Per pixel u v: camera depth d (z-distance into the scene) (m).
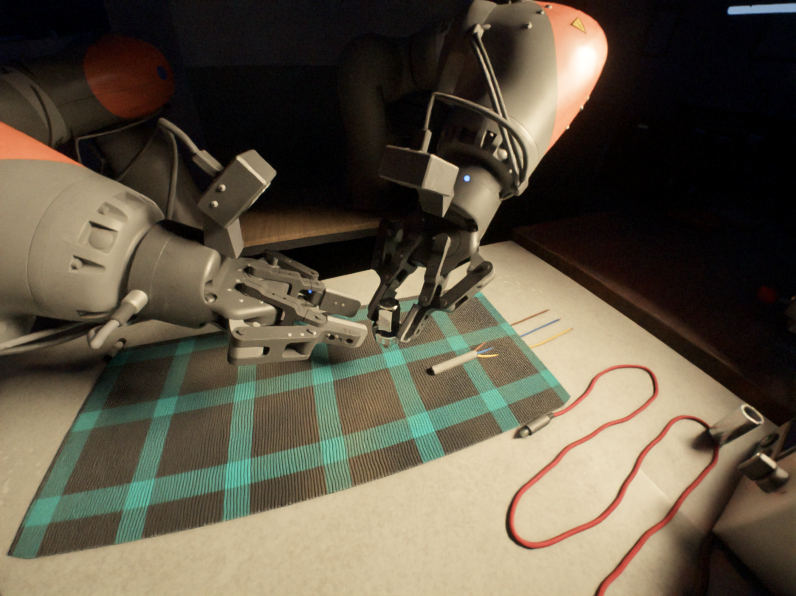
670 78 3.804
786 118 2.730
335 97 1.316
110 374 0.263
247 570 0.153
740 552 0.142
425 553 0.168
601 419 0.249
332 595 0.147
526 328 0.354
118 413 0.229
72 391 0.244
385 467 0.213
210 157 0.148
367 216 0.752
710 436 0.227
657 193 4.502
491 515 0.187
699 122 3.640
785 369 0.290
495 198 0.237
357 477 0.206
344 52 0.574
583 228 0.649
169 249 0.155
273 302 0.192
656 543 0.163
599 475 0.206
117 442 0.207
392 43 0.588
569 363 0.307
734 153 3.132
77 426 0.213
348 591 0.149
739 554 0.143
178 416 0.234
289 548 0.166
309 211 0.775
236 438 0.223
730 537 0.148
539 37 0.194
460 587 0.152
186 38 0.936
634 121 4.498
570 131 2.105
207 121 1.141
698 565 0.147
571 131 2.110
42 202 0.114
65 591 0.126
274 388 0.268
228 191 0.147
